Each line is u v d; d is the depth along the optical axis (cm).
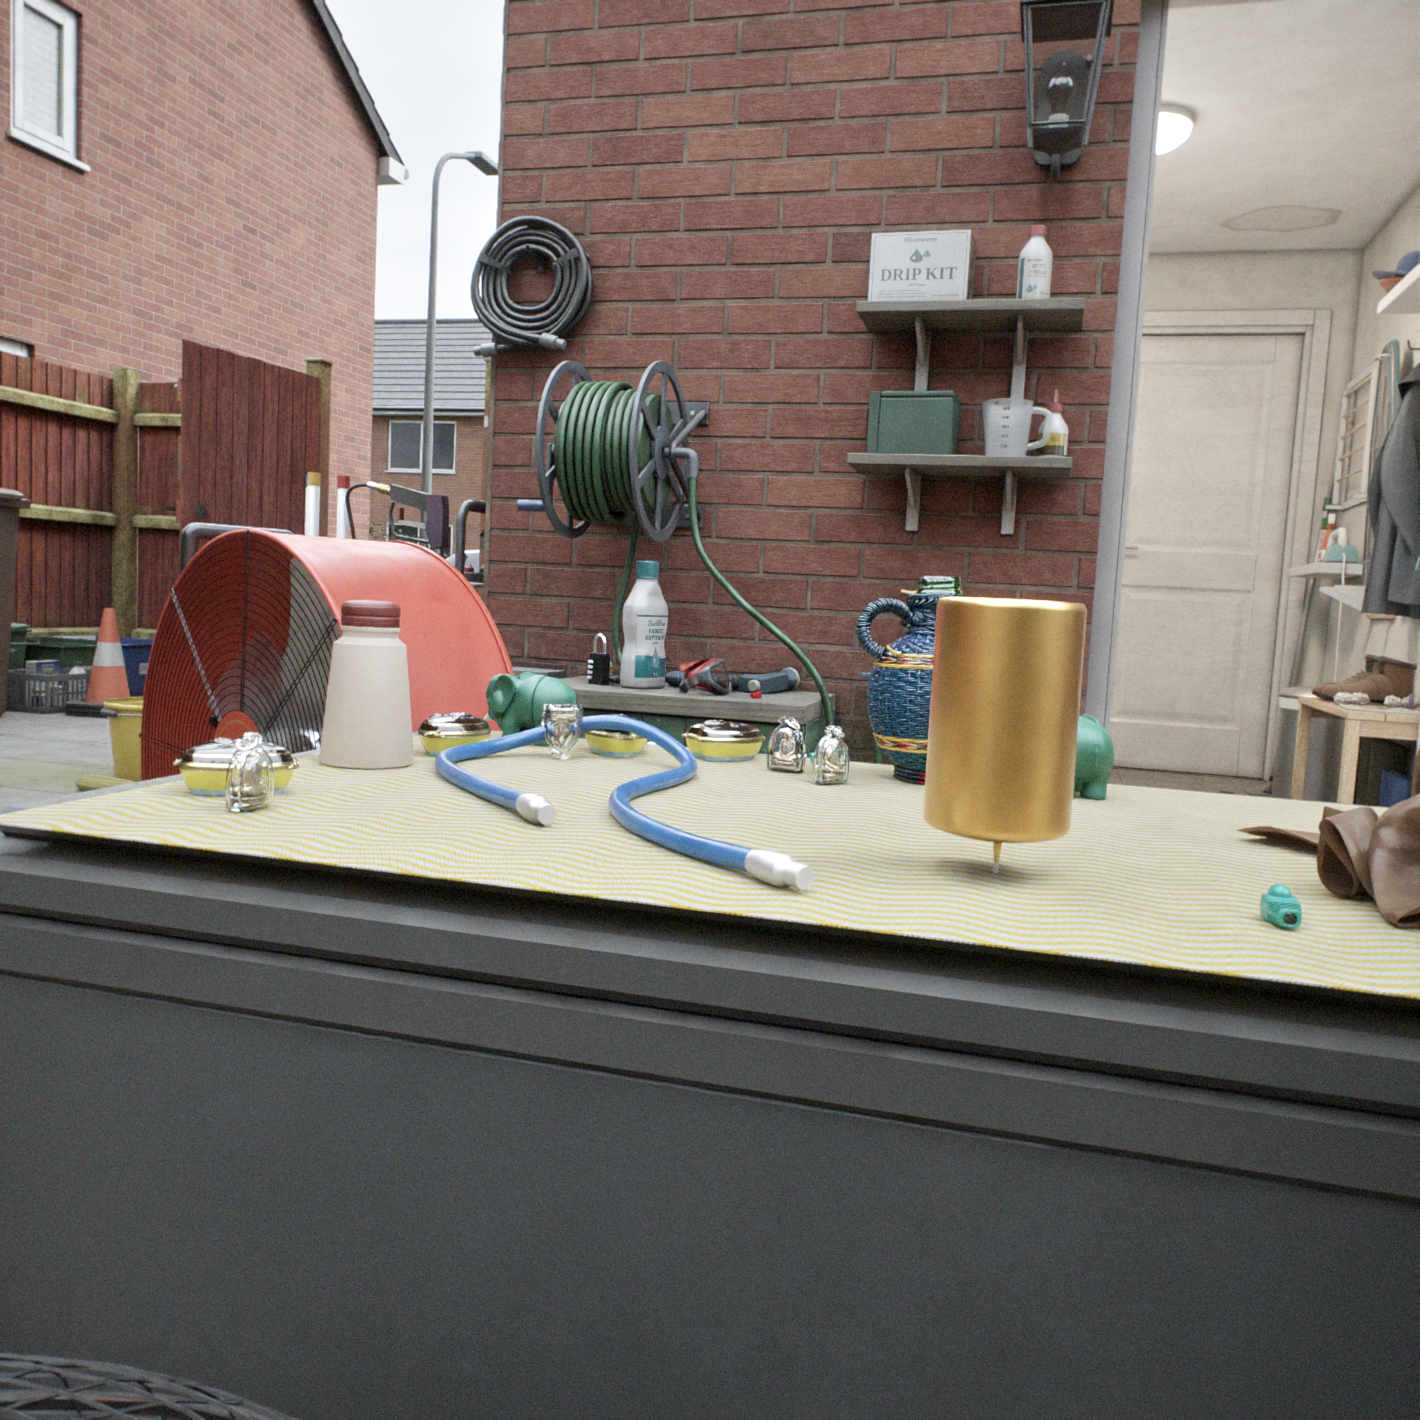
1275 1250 44.5
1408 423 396.9
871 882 54.4
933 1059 47.1
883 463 243.7
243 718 160.0
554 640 286.0
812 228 263.3
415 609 153.3
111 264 870.7
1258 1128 44.0
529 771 82.4
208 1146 56.9
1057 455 244.8
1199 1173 45.0
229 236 989.7
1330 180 448.3
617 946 50.0
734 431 270.8
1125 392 268.1
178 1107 57.2
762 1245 49.8
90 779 373.1
